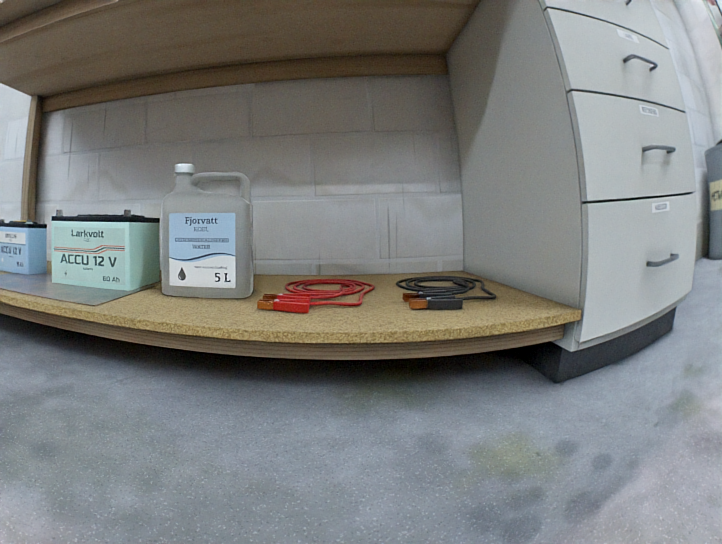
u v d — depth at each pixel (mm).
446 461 312
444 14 763
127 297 690
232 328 496
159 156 1189
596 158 383
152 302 655
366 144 1036
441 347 462
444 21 796
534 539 106
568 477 172
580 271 390
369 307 591
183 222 734
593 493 104
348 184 1037
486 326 411
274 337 480
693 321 216
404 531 210
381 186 1014
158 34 919
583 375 388
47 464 310
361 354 490
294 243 1056
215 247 719
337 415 478
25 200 1246
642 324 325
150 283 861
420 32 869
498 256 700
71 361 664
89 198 1241
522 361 542
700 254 530
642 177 348
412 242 976
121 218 771
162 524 244
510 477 235
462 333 418
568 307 398
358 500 276
